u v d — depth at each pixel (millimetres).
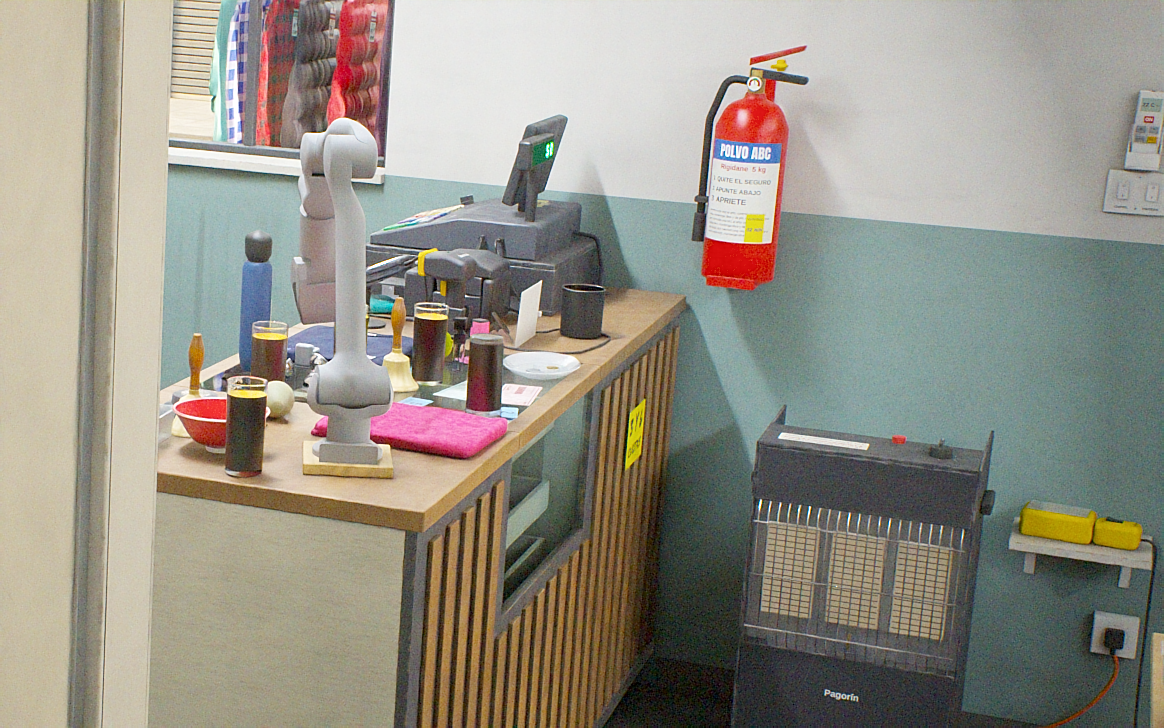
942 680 4379
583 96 4866
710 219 4676
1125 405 4599
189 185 5246
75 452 2024
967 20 4559
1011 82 4553
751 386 4860
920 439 4756
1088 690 4739
